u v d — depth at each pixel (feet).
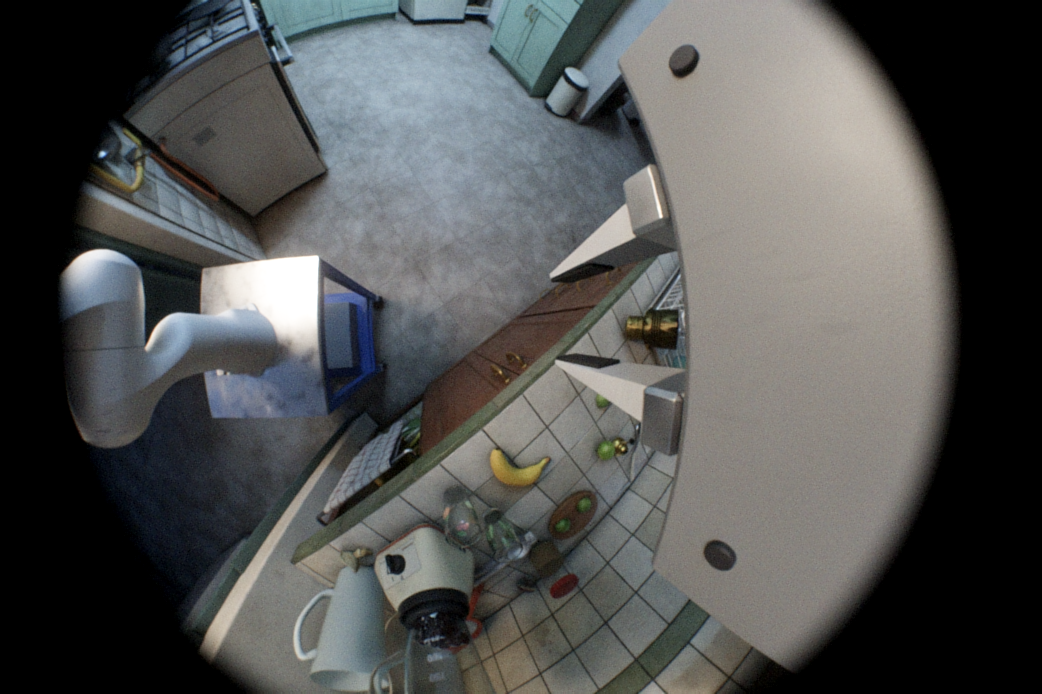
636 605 0.851
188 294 1.322
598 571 1.252
